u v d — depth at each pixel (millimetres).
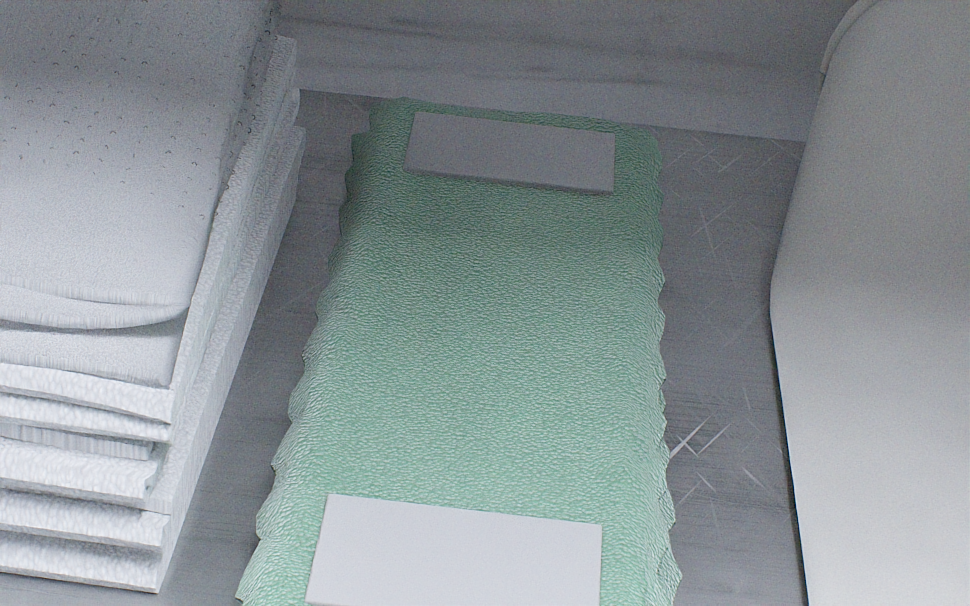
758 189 1019
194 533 743
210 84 826
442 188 922
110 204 723
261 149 841
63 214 710
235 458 786
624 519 716
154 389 675
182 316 704
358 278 842
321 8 1138
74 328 681
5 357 667
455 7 1133
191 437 726
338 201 970
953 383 860
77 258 691
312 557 686
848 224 932
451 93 1159
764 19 1127
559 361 806
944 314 902
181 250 713
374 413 764
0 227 698
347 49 1149
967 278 919
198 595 714
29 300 674
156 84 812
